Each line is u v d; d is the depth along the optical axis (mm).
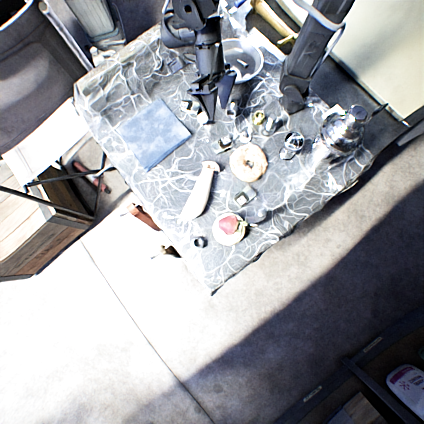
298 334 1413
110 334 1488
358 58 639
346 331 1391
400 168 1513
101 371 1454
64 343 1497
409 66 624
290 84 532
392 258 1433
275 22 669
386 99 615
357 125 393
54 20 576
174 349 1450
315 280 1453
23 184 948
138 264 1542
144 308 1499
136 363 1450
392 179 1506
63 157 1695
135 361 1453
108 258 1562
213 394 1391
